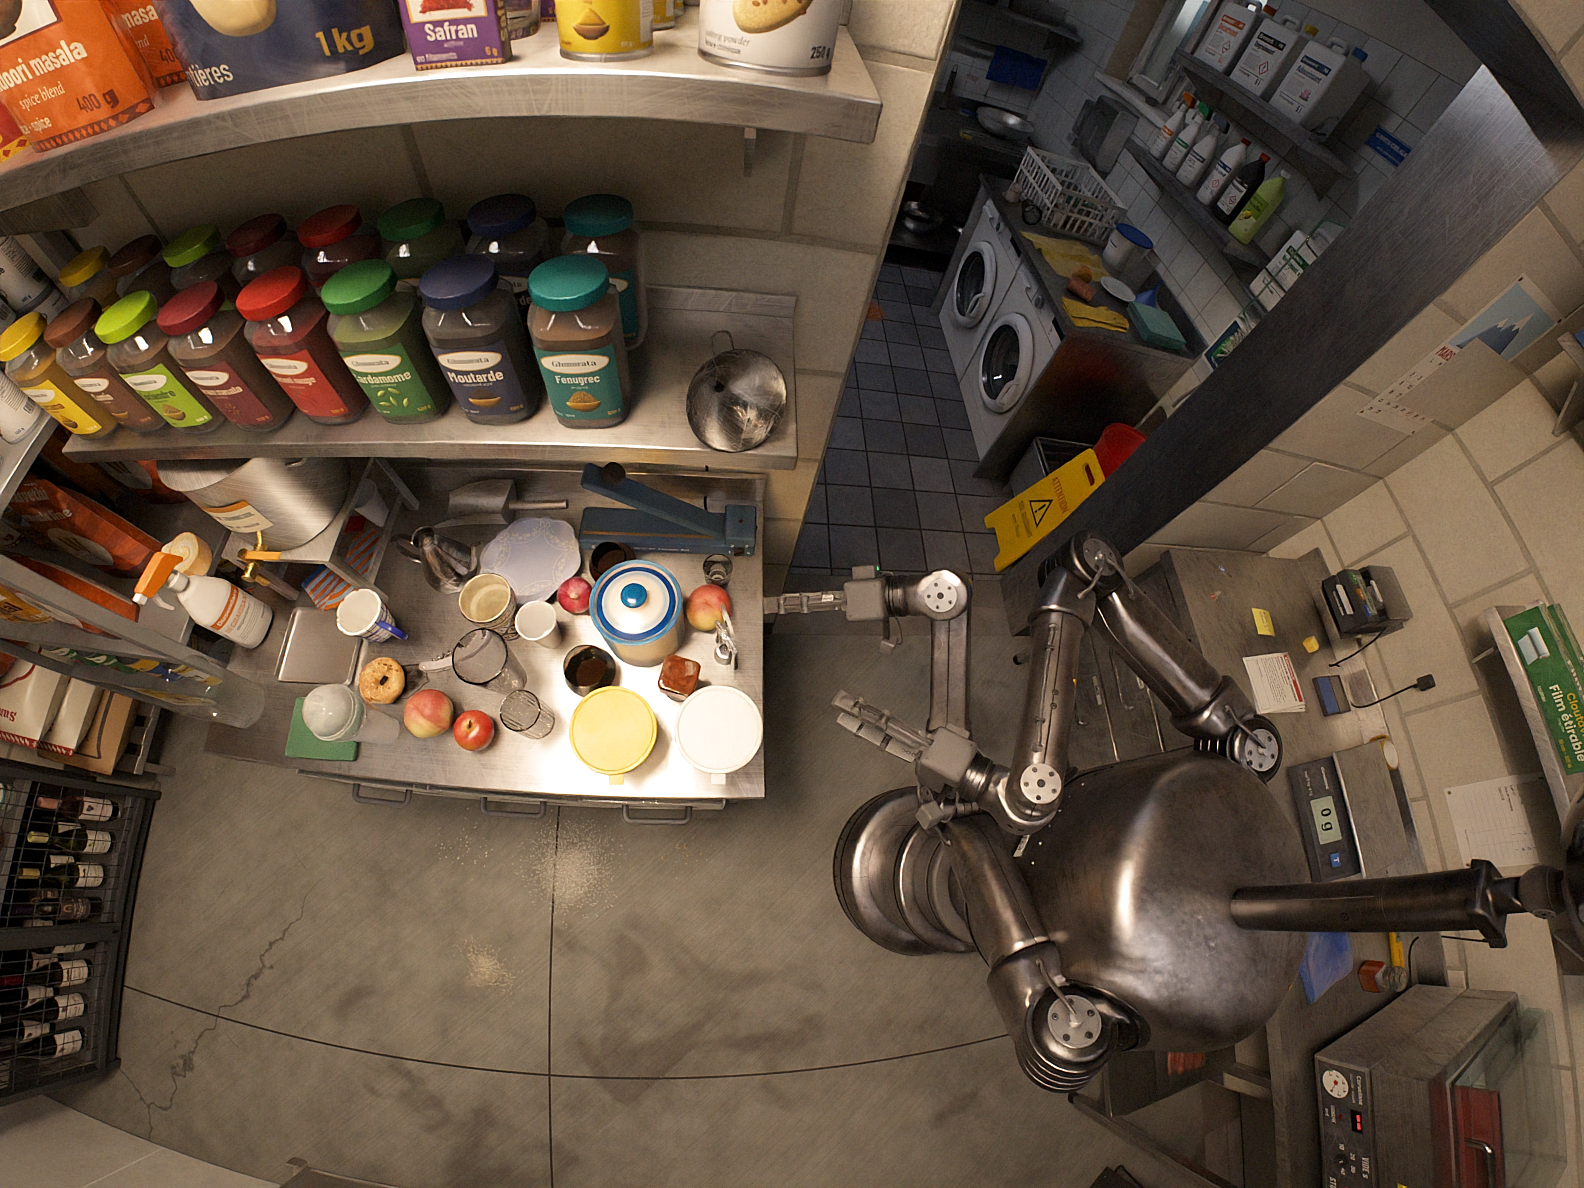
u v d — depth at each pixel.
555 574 0.931
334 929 1.192
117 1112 0.686
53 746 0.850
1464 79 0.649
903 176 0.530
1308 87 0.957
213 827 1.212
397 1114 0.987
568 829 1.495
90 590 0.556
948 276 2.739
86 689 0.954
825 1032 1.335
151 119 0.185
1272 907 0.421
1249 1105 1.238
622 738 0.736
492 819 1.460
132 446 0.434
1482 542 0.817
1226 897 0.481
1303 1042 0.709
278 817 1.292
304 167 0.418
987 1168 1.166
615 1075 1.184
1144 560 1.479
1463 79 0.651
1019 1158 1.187
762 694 0.911
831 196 0.551
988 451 2.269
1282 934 0.458
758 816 1.617
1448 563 0.900
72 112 0.156
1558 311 0.530
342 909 1.225
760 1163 1.119
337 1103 0.952
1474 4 0.269
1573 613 0.612
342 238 0.431
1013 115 2.621
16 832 0.685
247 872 1.186
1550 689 0.559
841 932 1.486
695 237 0.591
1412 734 0.957
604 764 0.714
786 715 1.786
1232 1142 1.214
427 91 0.225
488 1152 0.999
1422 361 0.705
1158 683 0.681
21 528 0.568
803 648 1.908
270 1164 0.796
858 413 2.494
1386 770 0.933
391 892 1.288
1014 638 2.070
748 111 0.266
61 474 0.610
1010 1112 1.261
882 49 0.407
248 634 0.733
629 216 0.485
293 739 0.706
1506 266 0.491
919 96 0.448
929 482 2.368
